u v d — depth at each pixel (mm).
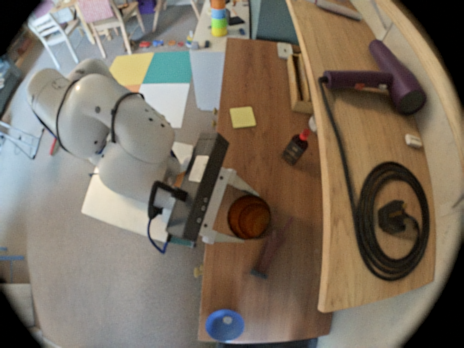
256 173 707
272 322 552
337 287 232
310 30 394
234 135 751
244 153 729
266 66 865
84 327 1140
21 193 1478
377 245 243
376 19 392
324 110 317
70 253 1337
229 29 1217
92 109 230
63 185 1514
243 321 526
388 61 306
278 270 608
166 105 1739
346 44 386
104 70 374
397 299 307
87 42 2147
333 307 223
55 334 1070
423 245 236
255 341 531
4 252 1266
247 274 605
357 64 363
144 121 242
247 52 894
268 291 587
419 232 243
